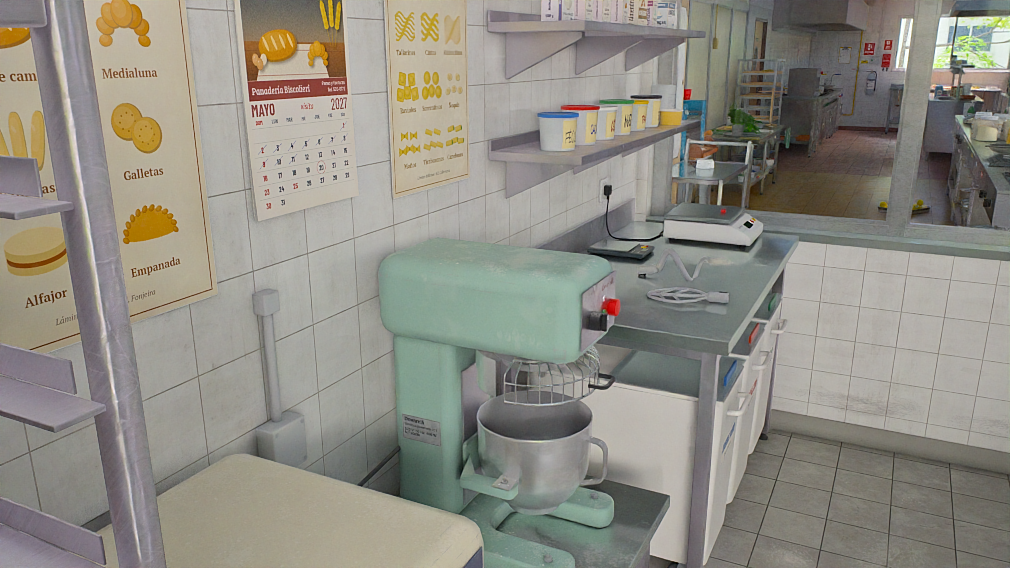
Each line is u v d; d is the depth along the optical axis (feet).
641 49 10.113
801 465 10.332
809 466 10.306
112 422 1.412
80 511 3.881
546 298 4.908
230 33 4.345
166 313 4.196
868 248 10.168
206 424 4.549
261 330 4.856
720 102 31.714
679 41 9.875
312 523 3.740
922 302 10.044
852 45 53.253
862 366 10.580
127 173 3.859
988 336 9.805
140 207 3.950
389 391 6.229
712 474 7.399
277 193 4.792
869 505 9.415
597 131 8.047
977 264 9.656
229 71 4.372
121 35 3.737
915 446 10.515
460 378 5.625
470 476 5.433
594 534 5.948
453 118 6.544
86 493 3.899
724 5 29.926
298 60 4.823
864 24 50.004
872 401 10.638
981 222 19.243
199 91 4.206
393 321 5.497
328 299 5.402
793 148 44.470
